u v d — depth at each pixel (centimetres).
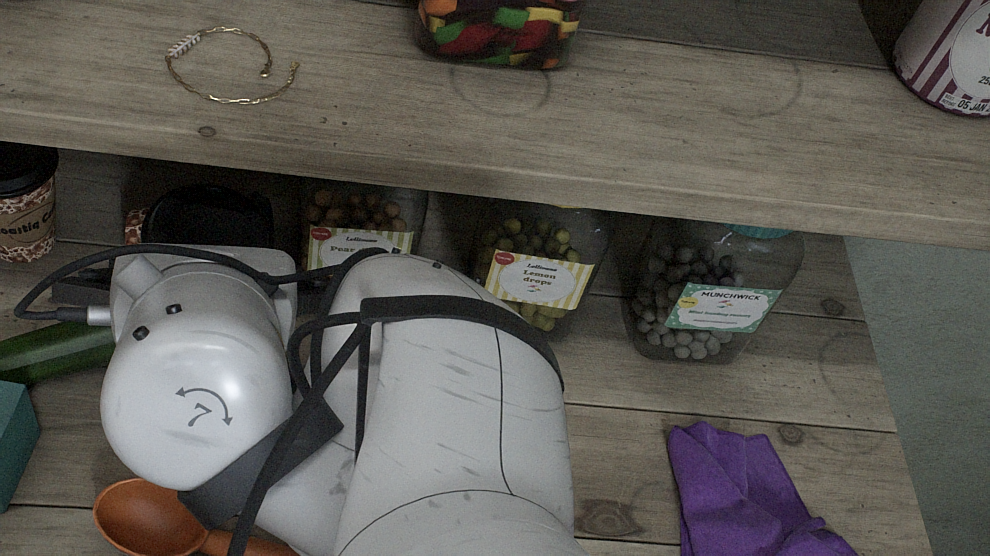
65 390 87.9
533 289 92.0
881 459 97.9
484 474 33.4
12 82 61.4
